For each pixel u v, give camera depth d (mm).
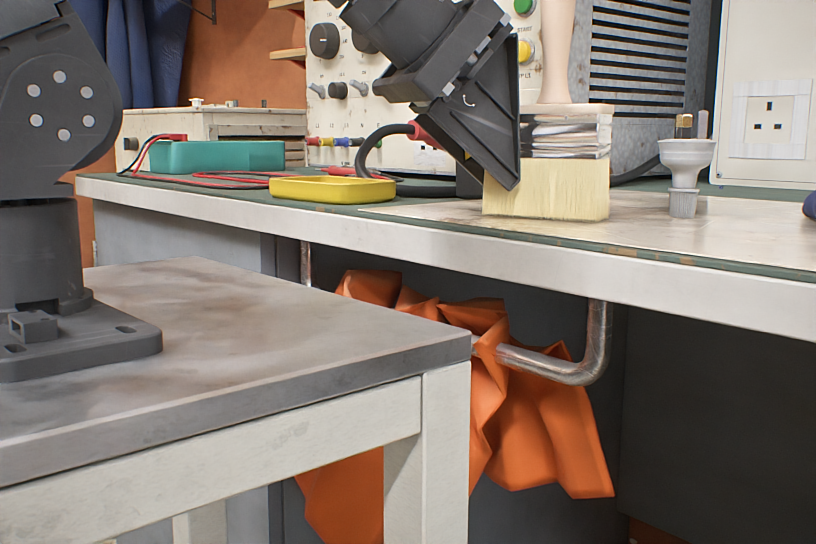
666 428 1150
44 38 365
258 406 319
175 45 2239
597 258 419
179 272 558
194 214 794
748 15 860
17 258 369
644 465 1187
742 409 1056
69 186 371
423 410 385
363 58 1031
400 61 500
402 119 985
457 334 394
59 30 368
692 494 1129
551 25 507
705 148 522
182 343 373
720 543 1104
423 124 543
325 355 354
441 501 402
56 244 381
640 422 1183
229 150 1098
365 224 574
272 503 795
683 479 1138
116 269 569
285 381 326
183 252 877
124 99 2146
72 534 276
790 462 1013
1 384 312
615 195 733
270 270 754
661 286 391
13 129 352
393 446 407
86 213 2256
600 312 487
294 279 771
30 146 358
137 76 2164
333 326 407
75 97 367
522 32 820
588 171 505
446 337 389
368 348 366
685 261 382
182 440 301
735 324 364
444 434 396
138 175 990
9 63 356
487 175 542
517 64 495
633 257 405
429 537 400
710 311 373
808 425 990
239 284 516
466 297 938
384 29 484
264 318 423
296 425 335
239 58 2070
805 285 338
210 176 979
